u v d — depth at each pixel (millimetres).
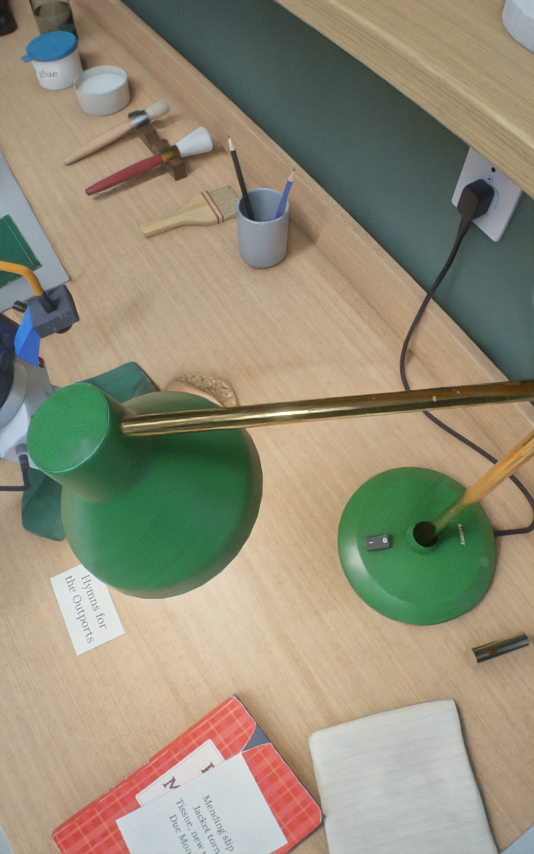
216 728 495
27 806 483
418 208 619
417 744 507
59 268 784
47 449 272
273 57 703
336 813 477
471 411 674
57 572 590
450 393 284
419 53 245
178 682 542
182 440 324
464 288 621
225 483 333
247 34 725
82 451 267
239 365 715
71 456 268
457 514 484
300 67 665
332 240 759
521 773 503
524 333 572
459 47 250
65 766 502
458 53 247
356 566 576
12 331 461
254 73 765
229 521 331
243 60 771
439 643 563
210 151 910
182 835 451
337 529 619
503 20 262
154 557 319
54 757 505
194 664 551
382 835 471
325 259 801
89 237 816
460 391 284
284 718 528
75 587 582
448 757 501
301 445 665
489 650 531
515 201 487
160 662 551
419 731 510
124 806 462
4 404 459
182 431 283
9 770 497
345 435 672
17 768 498
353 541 586
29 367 516
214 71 864
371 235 729
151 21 968
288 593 586
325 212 737
